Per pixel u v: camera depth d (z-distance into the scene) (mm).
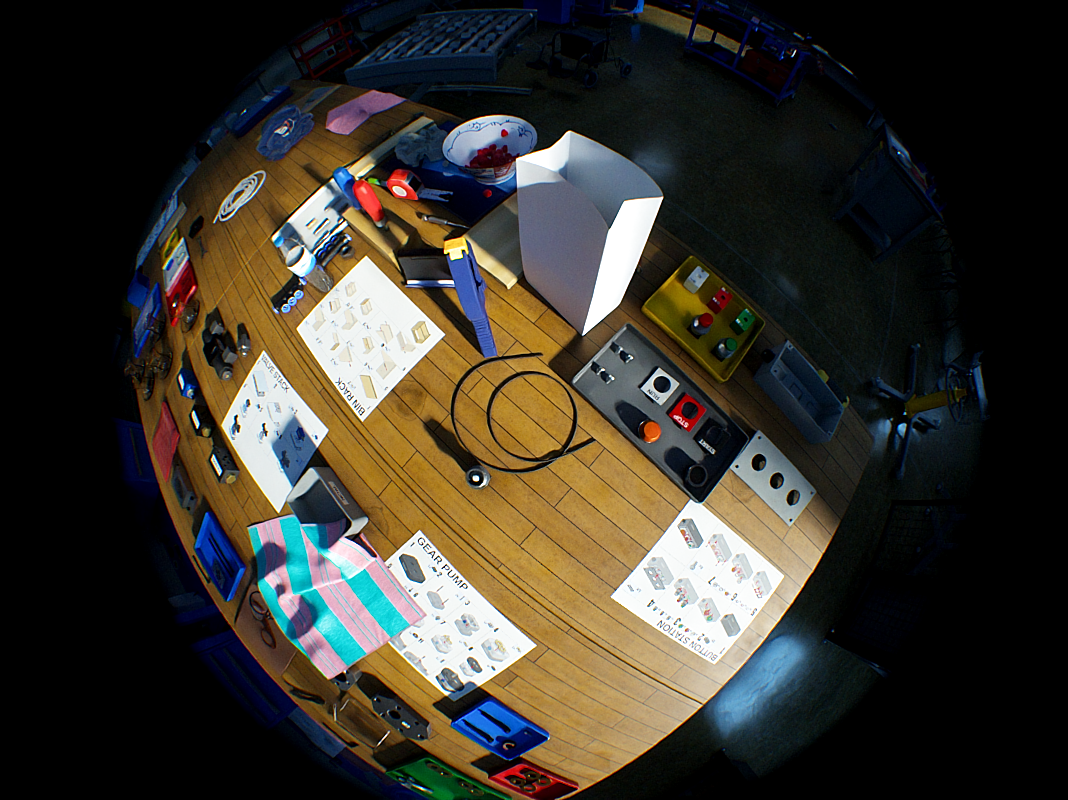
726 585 484
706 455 529
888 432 1444
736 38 1677
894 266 1732
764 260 1646
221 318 580
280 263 607
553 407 546
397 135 671
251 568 466
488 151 605
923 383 1521
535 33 2295
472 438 534
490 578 488
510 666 454
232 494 497
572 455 531
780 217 1731
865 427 543
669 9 2895
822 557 1304
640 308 584
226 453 501
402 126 700
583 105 1912
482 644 462
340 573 473
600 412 533
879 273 1696
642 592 484
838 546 1312
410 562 489
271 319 577
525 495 517
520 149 610
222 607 432
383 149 659
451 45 1076
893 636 761
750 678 1167
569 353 564
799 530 502
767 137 1945
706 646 459
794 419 532
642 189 338
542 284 536
